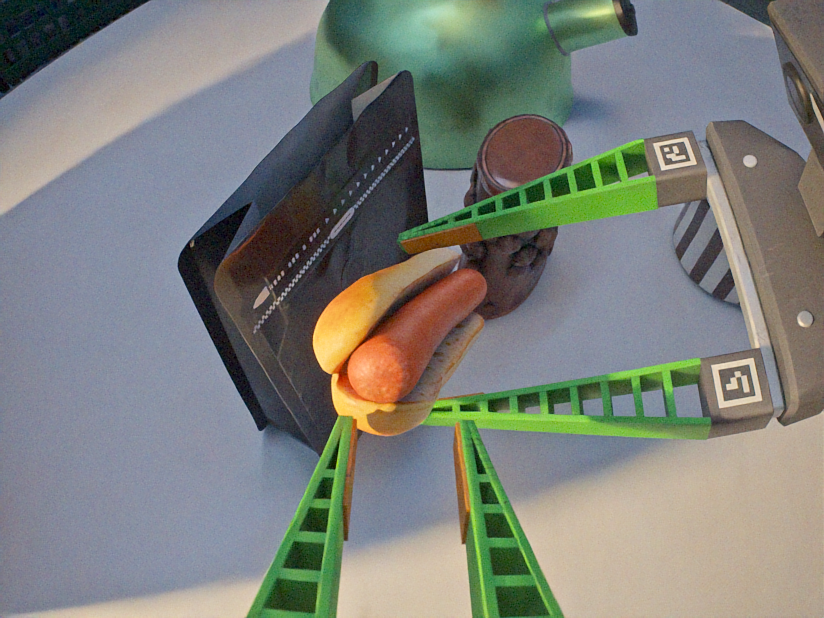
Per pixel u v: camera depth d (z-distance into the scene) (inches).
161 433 14.31
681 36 23.82
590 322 15.93
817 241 6.85
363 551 12.88
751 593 11.92
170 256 17.23
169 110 20.94
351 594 12.36
